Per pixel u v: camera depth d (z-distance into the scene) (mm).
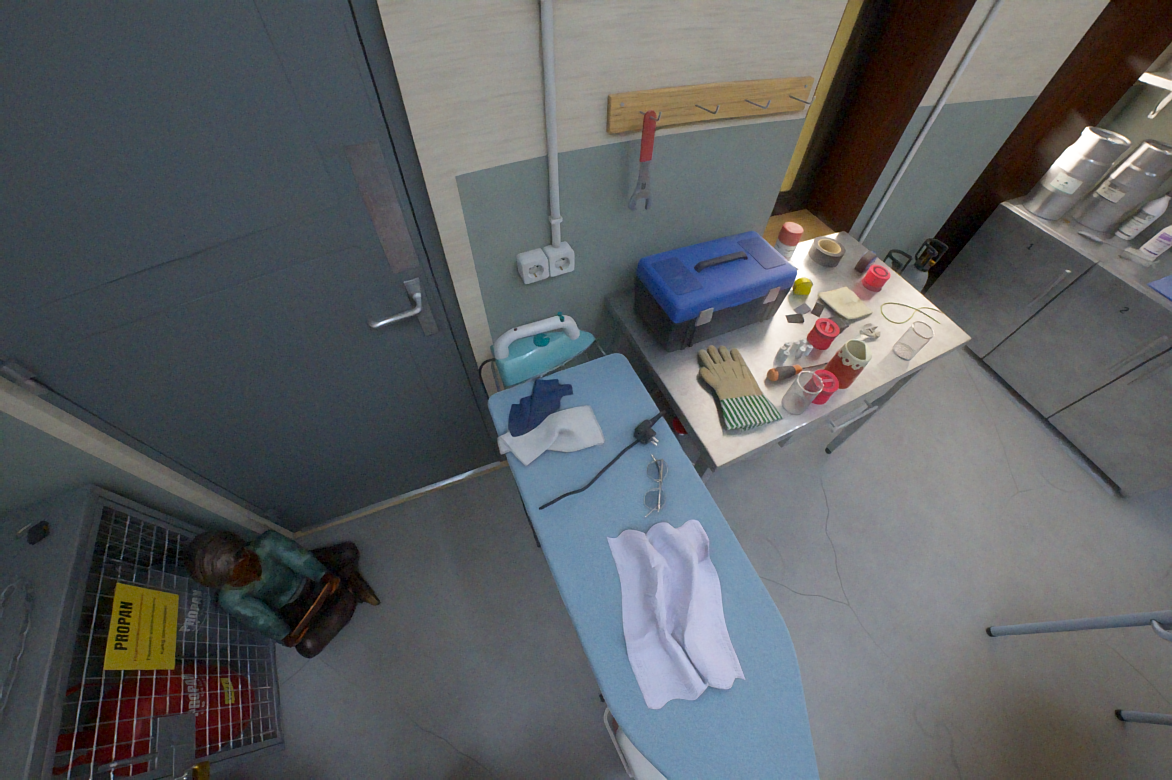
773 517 1702
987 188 2115
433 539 1683
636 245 1132
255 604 1233
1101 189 1576
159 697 964
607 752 1233
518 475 924
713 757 604
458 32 591
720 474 1829
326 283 883
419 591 1558
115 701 912
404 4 534
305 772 1179
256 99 569
